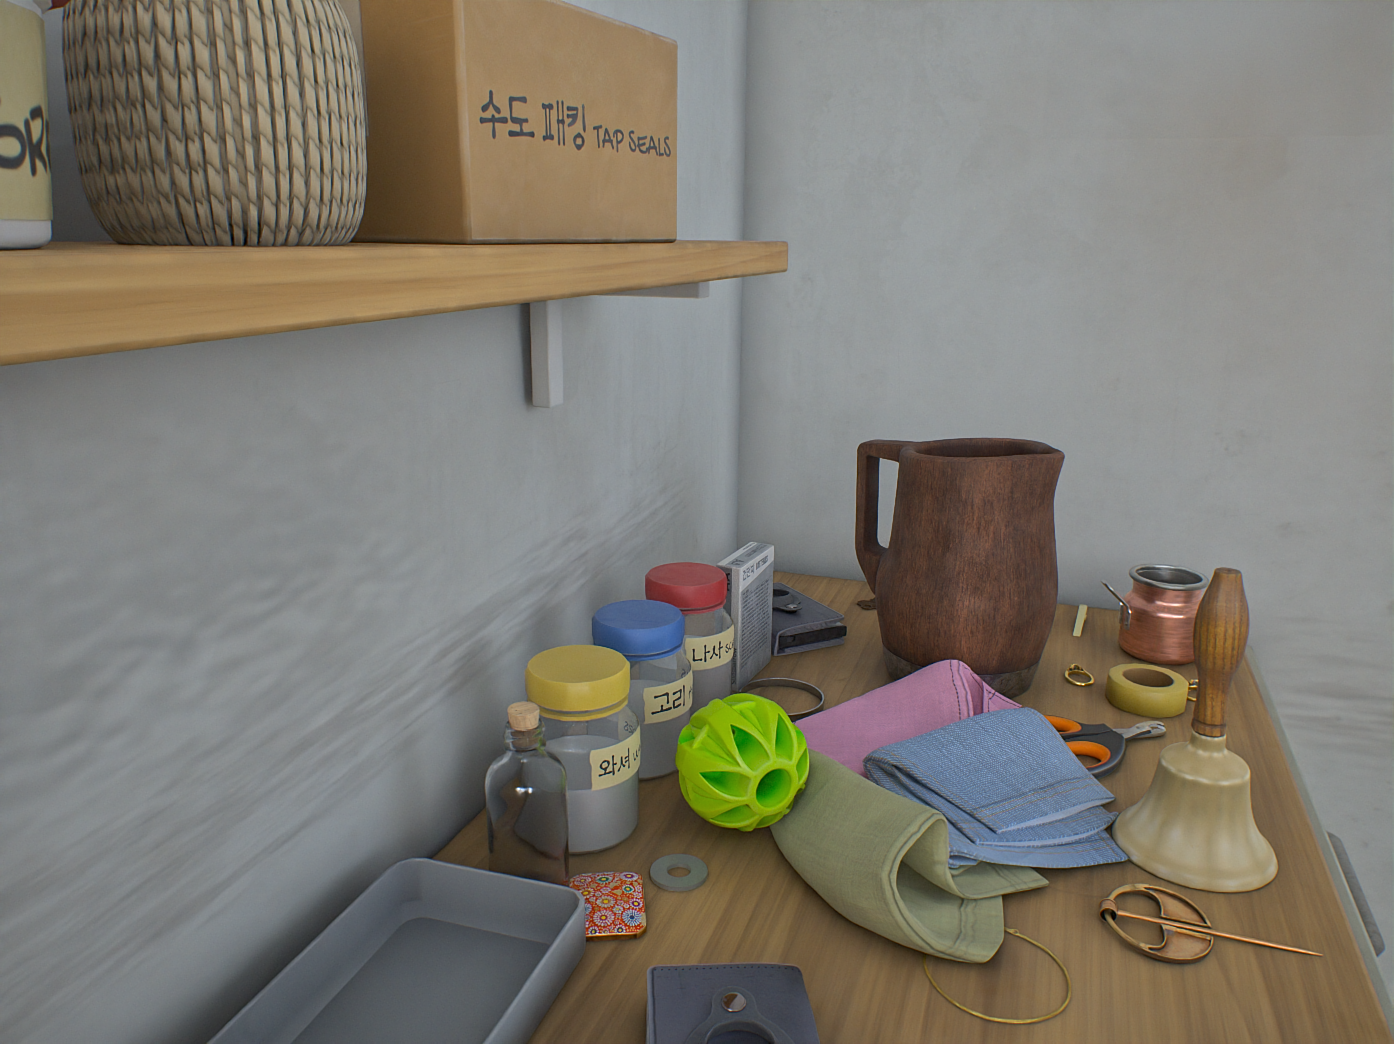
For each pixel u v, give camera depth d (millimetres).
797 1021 421
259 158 276
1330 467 884
